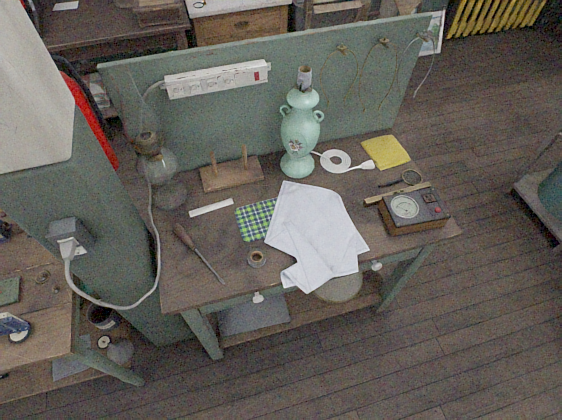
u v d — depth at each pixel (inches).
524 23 121.57
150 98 36.74
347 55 39.12
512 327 64.90
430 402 58.06
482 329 64.77
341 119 47.11
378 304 63.66
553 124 96.07
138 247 37.88
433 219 39.60
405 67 42.80
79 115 28.48
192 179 46.16
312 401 58.33
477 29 118.25
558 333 64.16
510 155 89.52
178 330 58.91
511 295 68.42
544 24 126.36
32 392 52.19
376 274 63.64
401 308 67.19
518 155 89.51
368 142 49.32
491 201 81.33
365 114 47.59
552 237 75.75
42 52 23.70
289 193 44.59
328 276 37.44
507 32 123.12
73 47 68.67
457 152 90.19
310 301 60.87
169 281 38.08
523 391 58.77
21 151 22.98
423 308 67.14
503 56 114.65
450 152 90.20
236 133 44.01
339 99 44.11
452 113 98.71
